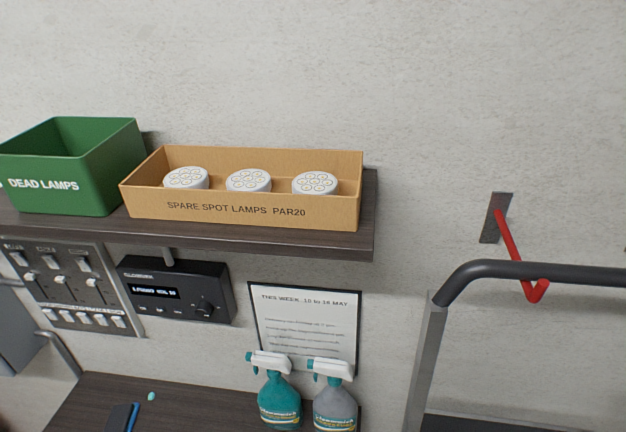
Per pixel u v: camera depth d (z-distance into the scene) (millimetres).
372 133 555
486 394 878
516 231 613
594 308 680
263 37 501
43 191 492
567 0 428
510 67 476
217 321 794
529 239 618
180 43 521
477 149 544
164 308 794
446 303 494
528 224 602
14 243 783
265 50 510
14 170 478
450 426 847
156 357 1004
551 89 483
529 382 829
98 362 1067
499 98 499
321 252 445
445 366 841
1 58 575
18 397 1284
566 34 447
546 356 772
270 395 868
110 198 507
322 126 560
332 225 458
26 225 498
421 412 630
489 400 890
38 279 842
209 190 457
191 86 555
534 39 454
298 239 453
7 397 1296
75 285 834
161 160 566
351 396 873
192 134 601
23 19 535
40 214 517
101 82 572
